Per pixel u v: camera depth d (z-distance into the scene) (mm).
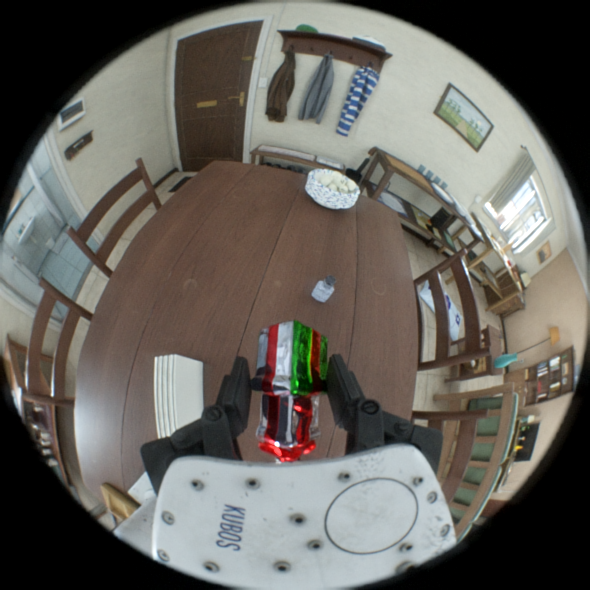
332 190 443
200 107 888
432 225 1236
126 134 589
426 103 491
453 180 1033
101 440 122
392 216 608
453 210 907
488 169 627
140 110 502
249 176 546
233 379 86
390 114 775
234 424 69
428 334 1306
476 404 655
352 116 856
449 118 483
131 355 249
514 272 940
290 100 886
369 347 356
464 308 391
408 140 935
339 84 649
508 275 1397
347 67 455
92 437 109
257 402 275
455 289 1699
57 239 839
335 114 953
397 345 370
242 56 383
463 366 1025
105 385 197
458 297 1653
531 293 1058
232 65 472
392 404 307
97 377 195
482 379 1213
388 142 1046
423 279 603
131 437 169
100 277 936
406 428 56
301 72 586
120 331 260
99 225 881
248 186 515
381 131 971
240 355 305
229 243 402
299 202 515
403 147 1025
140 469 134
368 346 357
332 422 278
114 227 364
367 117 890
